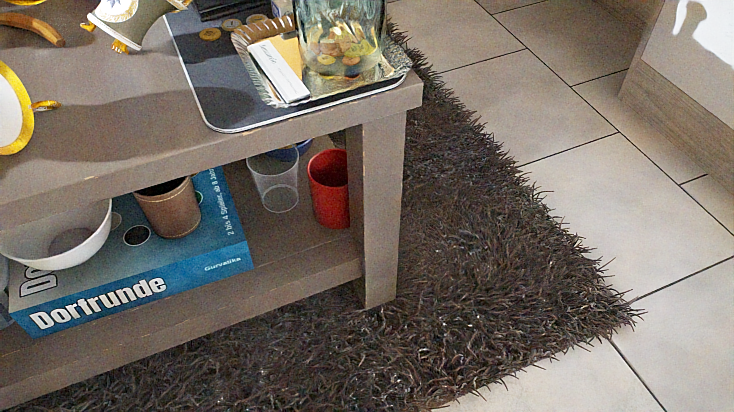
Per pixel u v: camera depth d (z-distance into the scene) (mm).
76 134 552
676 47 1101
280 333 889
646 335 902
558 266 960
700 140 1118
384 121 635
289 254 833
